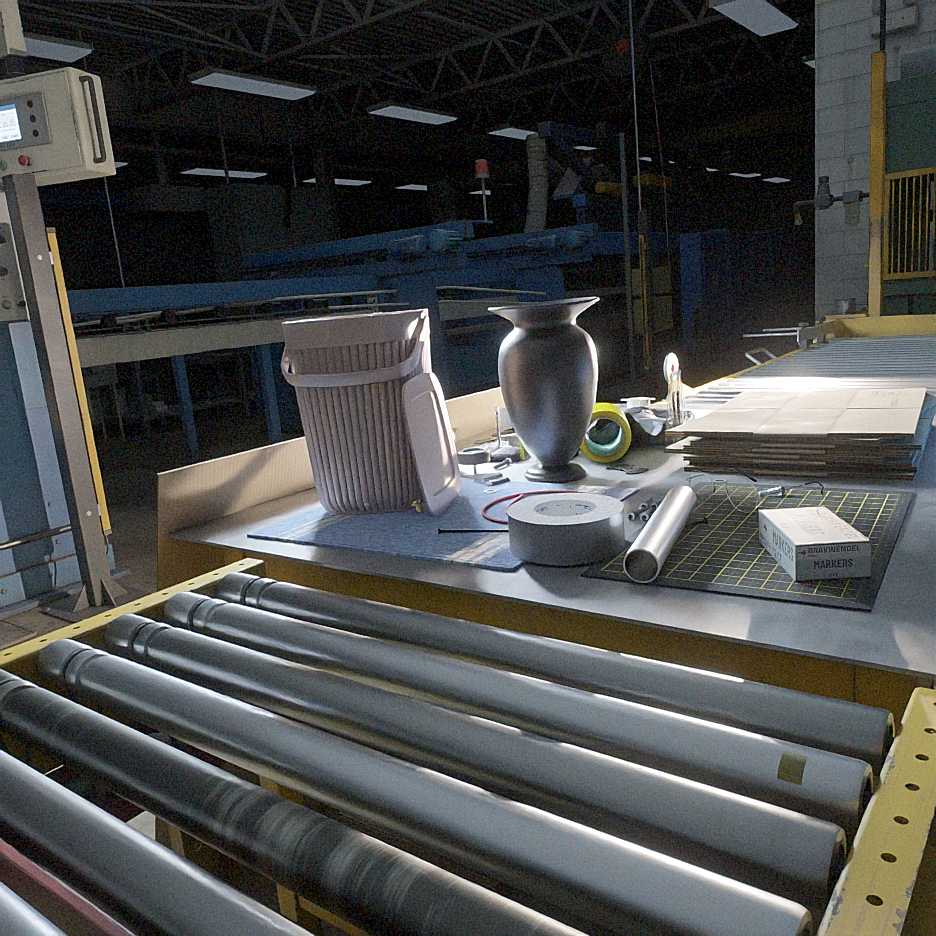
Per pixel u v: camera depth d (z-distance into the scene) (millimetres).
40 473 3675
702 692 659
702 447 1365
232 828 547
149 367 9035
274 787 1340
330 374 1194
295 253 7487
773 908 422
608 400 8172
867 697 726
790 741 616
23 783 604
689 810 513
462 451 1509
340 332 1187
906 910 420
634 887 454
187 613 957
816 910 1173
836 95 6747
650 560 943
